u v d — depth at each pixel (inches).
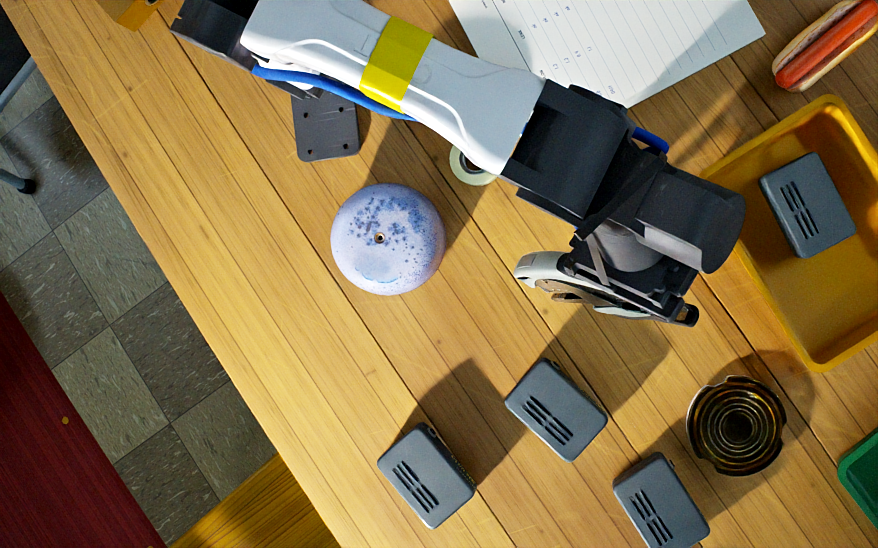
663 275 27.48
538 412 36.82
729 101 37.73
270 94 40.28
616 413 37.39
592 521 37.18
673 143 37.90
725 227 23.68
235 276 39.88
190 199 40.40
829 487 36.07
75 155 72.55
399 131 39.41
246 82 40.47
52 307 71.87
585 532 37.18
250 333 39.61
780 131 35.80
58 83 41.66
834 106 35.63
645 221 23.28
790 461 36.35
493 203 38.67
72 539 70.06
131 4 39.57
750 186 37.22
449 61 22.23
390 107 23.87
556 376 36.34
